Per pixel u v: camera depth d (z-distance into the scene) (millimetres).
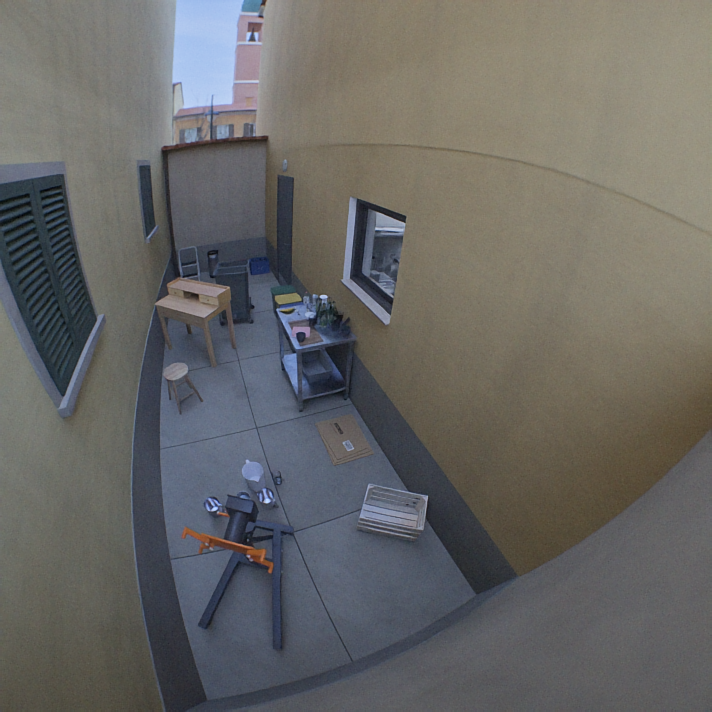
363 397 3124
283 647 1415
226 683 1109
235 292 4189
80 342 1304
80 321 1335
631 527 561
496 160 1079
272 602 1592
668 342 600
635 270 671
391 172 1840
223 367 3728
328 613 1673
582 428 998
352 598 1781
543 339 1143
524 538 1339
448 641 888
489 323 1435
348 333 2947
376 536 2219
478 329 1518
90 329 1466
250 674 1203
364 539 2193
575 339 986
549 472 1182
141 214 2991
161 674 787
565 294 988
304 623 1589
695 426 513
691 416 529
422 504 2291
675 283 536
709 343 455
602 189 685
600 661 187
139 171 2675
